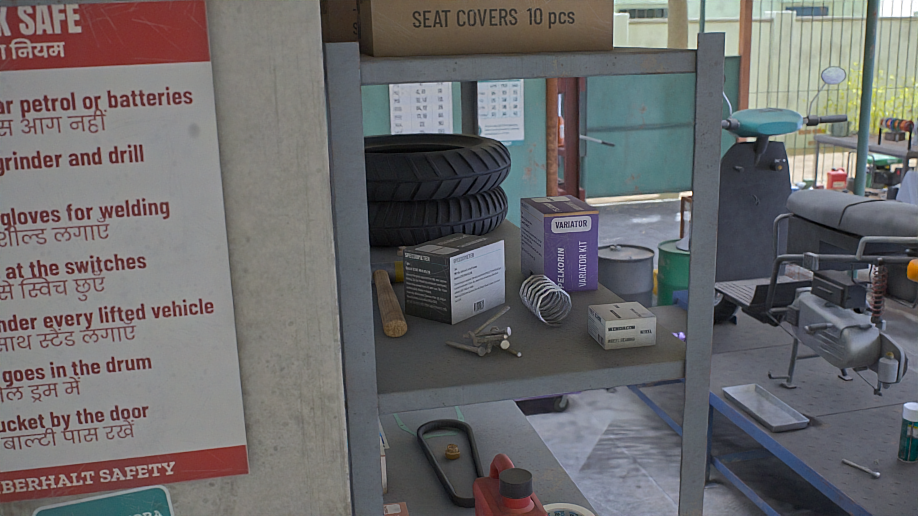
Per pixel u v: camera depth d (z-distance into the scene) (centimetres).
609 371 109.9
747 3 910.2
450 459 178.1
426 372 110.4
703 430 114.8
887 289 296.3
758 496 325.4
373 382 102.9
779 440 304.2
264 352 78.5
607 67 100.5
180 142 71.8
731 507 342.3
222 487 80.6
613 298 138.2
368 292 100.2
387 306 128.9
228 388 77.6
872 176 930.9
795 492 351.1
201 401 77.3
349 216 97.6
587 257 141.2
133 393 75.8
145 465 77.5
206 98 71.4
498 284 135.5
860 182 490.6
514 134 440.5
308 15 72.5
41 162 69.7
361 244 98.7
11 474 75.0
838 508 338.1
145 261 73.4
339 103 94.5
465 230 174.8
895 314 561.0
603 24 110.3
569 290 142.0
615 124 915.1
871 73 475.5
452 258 125.7
